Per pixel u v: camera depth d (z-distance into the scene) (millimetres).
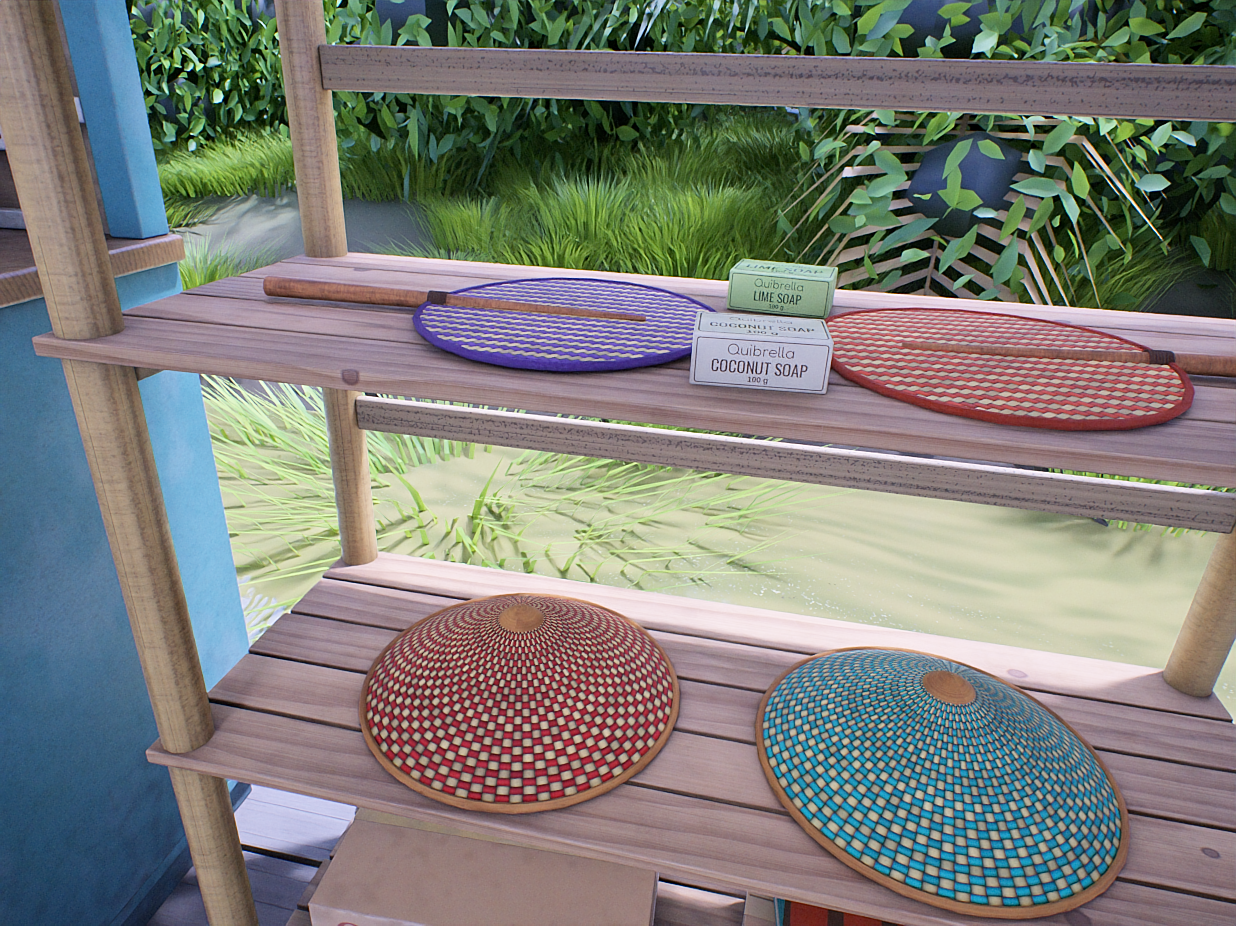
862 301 737
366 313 642
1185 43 4102
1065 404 481
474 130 5613
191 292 689
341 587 959
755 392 498
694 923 1010
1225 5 3700
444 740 701
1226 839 665
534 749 692
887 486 822
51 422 814
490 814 665
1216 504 758
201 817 750
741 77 700
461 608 880
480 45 4773
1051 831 630
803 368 493
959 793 639
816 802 667
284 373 523
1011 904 596
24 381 779
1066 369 538
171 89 6299
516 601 833
